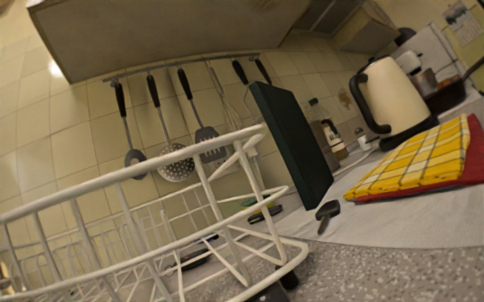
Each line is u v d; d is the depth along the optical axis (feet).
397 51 4.126
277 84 2.559
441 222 0.278
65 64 1.302
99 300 0.601
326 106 2.801
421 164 0.516
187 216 1.649
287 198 1.586
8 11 1.285
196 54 2.252
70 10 0.897
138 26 1.443
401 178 0.530
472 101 0.907
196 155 0.371
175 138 1.837
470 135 0.436
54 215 1.175
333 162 1.768
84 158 1.444
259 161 2.056
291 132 1.086
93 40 1.289
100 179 0.285
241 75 2.084
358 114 3.098
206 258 0.876
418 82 2.567
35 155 1.229
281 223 0.963
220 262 0.756
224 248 0.941
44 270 0.958
